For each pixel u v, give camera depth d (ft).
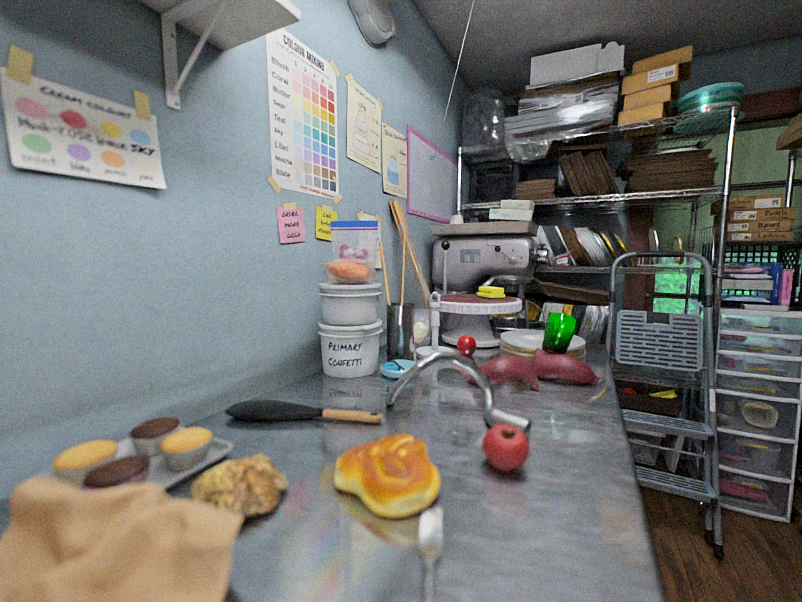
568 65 6.151
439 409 2.416
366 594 1.068
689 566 4.635
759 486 5.425
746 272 5.690
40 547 1.084
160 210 2.254
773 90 6.132
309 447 1.908
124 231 2.085
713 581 4.424
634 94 5.632
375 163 4.459
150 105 2.180
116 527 1.105
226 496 1.360
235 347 2.786
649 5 5.264
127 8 2.060
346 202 3.984
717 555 4.745
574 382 2.970
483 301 4.120
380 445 1.657
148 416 2.244
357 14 3.955
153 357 2.254
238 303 2.794
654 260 5.729
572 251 6.261
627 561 1.194
